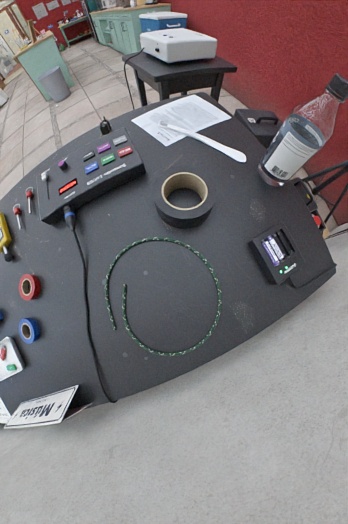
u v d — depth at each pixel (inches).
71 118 44.18
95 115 44.08
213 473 4.45
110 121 12.38
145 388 11.45
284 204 12.07
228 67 11.41
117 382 11.45
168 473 5.12
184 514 2.68
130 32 25.67
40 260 11.78
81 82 45.73
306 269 11.87
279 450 4.18
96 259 11.80
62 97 43.09
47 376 11.37
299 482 2.37
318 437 3.64
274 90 29.58
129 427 10.12
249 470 3.93
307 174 43.41
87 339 11.57
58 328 11.58
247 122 24.57
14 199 12.02
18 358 10.77
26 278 10.96
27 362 11.39
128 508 3.17
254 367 11.21
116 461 6.61
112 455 7.22
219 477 4.13
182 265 11.82
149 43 8.75
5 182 42.96
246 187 12.10
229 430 6.74
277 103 32.99
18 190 12.06
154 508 3.14
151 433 8.77
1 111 46.16
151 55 11.49
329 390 5.35
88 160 10.53
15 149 43.74
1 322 11.51
